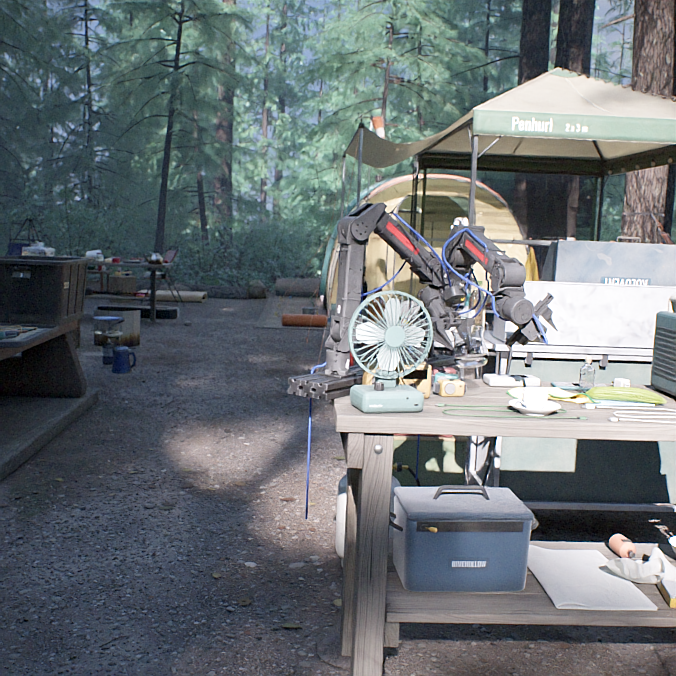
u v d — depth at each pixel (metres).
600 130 5.922
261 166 43.107
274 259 21.773
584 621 1.977
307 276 23.506
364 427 1.864
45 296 4.888
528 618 1.969
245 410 5.651
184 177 23.456
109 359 7.256
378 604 1.938
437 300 2.195
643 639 2.593
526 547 2.083
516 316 2.014
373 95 21.731
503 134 5.896
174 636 2.488
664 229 10.703
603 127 5.921
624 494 3.402
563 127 5.908
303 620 2.625
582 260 3.276
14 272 4.833
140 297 10.459
